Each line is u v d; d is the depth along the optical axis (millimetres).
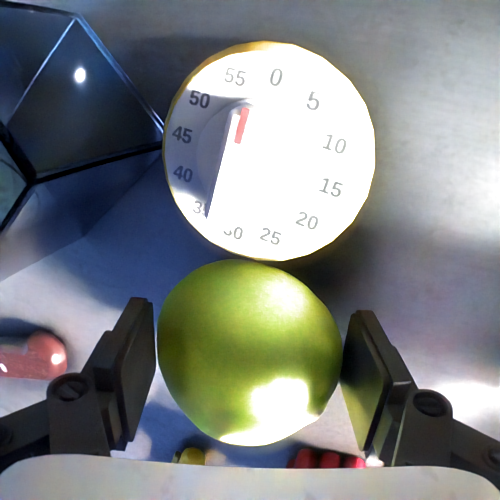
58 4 147
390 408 94
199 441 223
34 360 217
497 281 136
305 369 109
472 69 113
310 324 115
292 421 113
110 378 91
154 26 140
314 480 60
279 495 57
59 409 78
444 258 139
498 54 108
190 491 56
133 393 105
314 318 118
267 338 108
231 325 111
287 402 107
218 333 110
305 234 121
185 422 220
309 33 125
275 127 105
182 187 128
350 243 149
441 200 132
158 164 162
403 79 121
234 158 96
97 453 69
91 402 82
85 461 60
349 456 192
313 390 112
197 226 132
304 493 57
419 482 60
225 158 97
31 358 218
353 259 151
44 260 207
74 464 59
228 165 97
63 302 214
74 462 59
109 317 206
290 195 113
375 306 156
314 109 106
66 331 224
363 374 111
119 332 105
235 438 115
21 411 82
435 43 114
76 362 233
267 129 98
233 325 111
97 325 212
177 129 121
